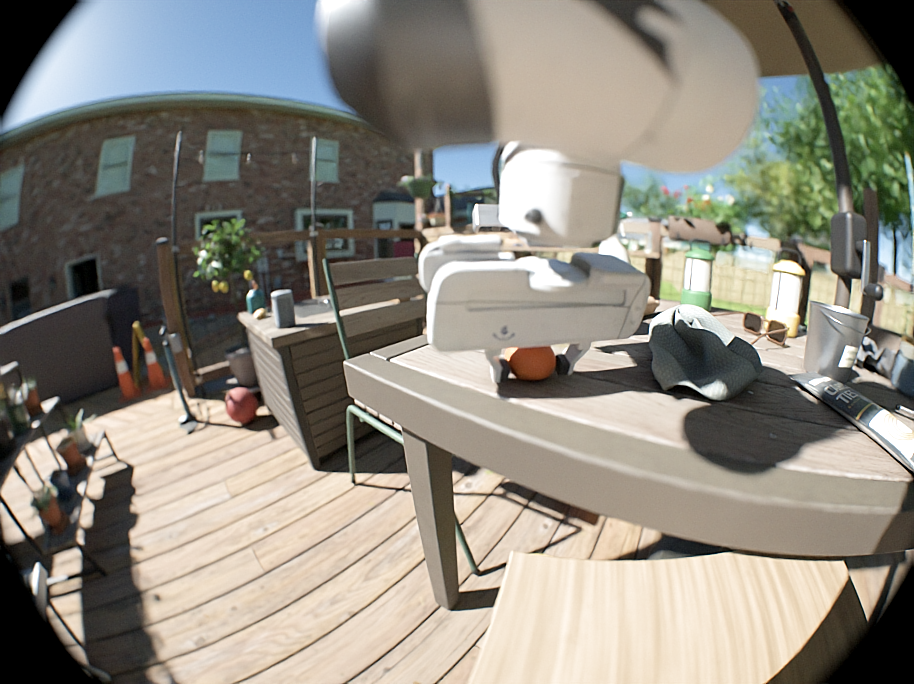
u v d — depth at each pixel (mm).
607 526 749
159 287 4331
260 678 200
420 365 320
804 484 74
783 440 119
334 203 8012
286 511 803
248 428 1279
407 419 270
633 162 92
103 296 1228
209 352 2714
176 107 3192
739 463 118
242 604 398
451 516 420
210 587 400
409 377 286
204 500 729
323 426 1067
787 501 72
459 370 305
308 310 1285
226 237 1331
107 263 2987
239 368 1494
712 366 229
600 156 95
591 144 82
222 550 551
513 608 141
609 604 128
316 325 973
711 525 107
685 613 95
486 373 296
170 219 4211
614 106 60
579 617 124
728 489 103
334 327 1026
